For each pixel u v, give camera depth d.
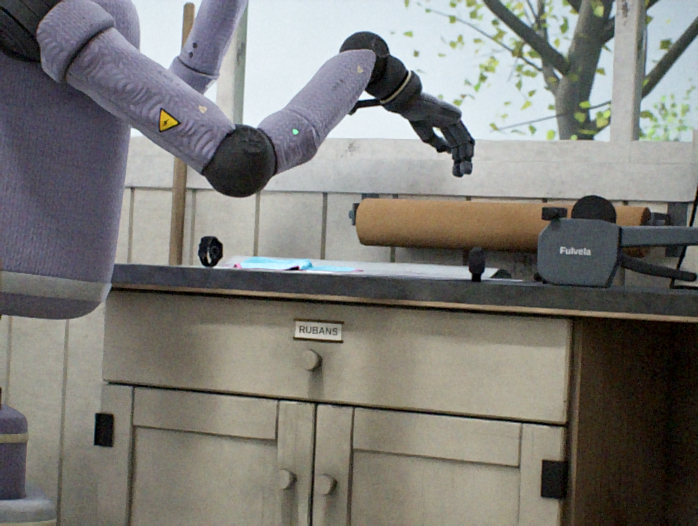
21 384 3.226
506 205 2.664
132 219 3.123
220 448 2.418
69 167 2.076
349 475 2.313
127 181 3.111
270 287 2.341
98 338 3.144
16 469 2.180
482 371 2.222
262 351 2.380
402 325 2.279
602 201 2.283
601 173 2.682
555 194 2.718
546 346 2.181
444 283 2.217
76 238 2.081
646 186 2.647
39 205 2.063
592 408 2.236
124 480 2.486
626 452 2.389
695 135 2.571
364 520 2.307
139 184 3.098
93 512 3.141
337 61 2.139
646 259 2.653
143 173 3.094
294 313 2.357
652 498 2.524
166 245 3.077
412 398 2.269
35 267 2.065
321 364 2.336
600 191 2.683
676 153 2.684
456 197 2.808
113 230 2.115
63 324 3.182
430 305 2.227
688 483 2.582
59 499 3.185
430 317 2.259
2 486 2.170
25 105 2.066
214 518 2.420
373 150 2.937
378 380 2.294
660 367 2.534
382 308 2.293
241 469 2.401
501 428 2.209
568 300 2.136
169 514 2.456
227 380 2.406
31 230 2.060
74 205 2.079
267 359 2.376
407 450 2.272
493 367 2.215
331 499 2.324
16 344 3.234
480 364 2.224
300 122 2.040
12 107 2.057
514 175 2.752
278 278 2.335
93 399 3.147
